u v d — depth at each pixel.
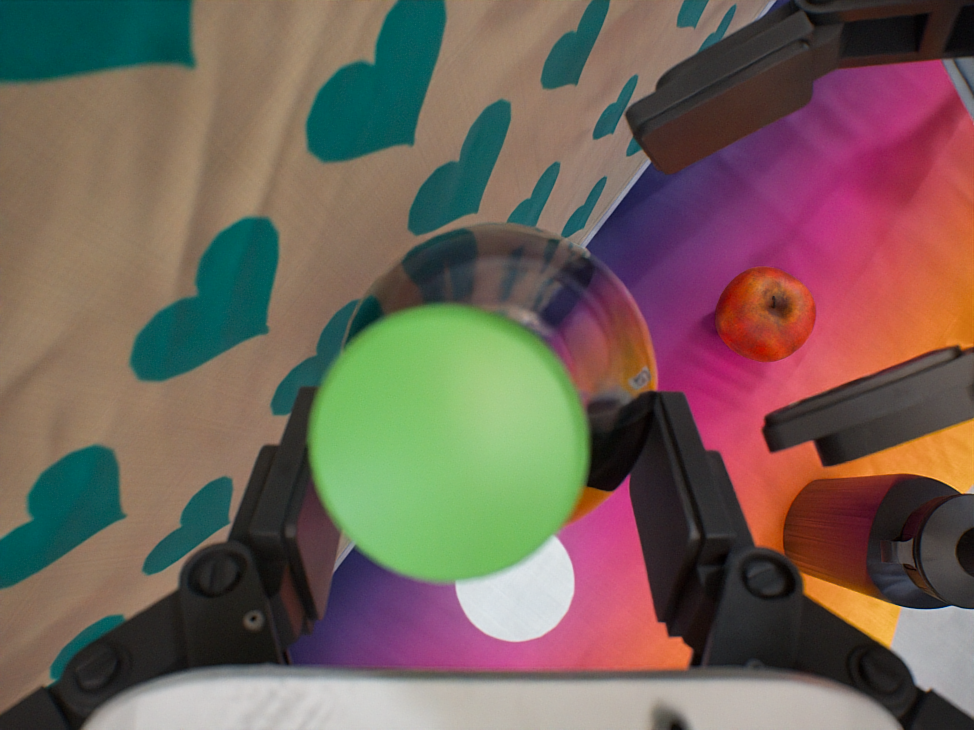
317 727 0.067
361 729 0.067
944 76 0.529
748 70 0.125
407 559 0.065
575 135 0.369
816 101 0.539
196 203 0.165
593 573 0.492
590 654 0.481
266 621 0.093
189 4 0.128
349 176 0.214
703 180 0.539
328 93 0.181
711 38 0.480
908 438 0.118
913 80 0.532
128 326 0.171
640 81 0.404
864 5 0.117
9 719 0.085
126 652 0.092
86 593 0.233
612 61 0.344
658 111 0.132
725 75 0.126
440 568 0.065
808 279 0.512
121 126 0.133
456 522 0.064
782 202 0.527
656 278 0.528
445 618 0.499
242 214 0.182
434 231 0.295
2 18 0.100
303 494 0.111
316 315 0.253
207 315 0.197
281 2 0.147
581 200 0.462
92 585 0.234
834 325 0.503
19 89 0.110
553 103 0.315
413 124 0.226
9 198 0.121
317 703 0.069
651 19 0.352
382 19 0.179
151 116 0.138
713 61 0.127
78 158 0.129
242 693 0.070
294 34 0.157
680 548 0.111
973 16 0.127
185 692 0.070
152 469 0.222
